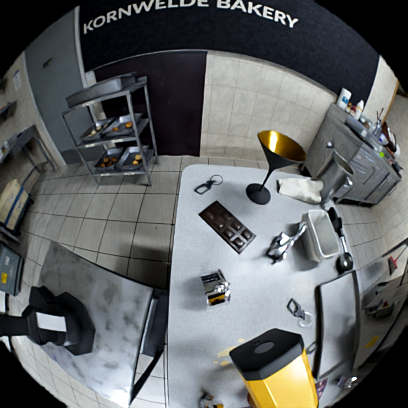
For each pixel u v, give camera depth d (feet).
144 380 0.834
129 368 0.610
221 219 1.094
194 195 1.223
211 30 1.592
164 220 3.768
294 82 2.522
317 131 3.722
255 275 0.879
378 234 3.584
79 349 0.570
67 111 1.899
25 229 3.053
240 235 1.027
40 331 0.315
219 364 0.537
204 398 0.333
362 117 1.959
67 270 1.028
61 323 0.528
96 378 0.425
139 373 1.569
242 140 4.605
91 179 4.541
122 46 1.709
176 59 2.354
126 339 0.783
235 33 1.606
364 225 3.885
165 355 1.957
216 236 1.031
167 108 3.643
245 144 4.736
